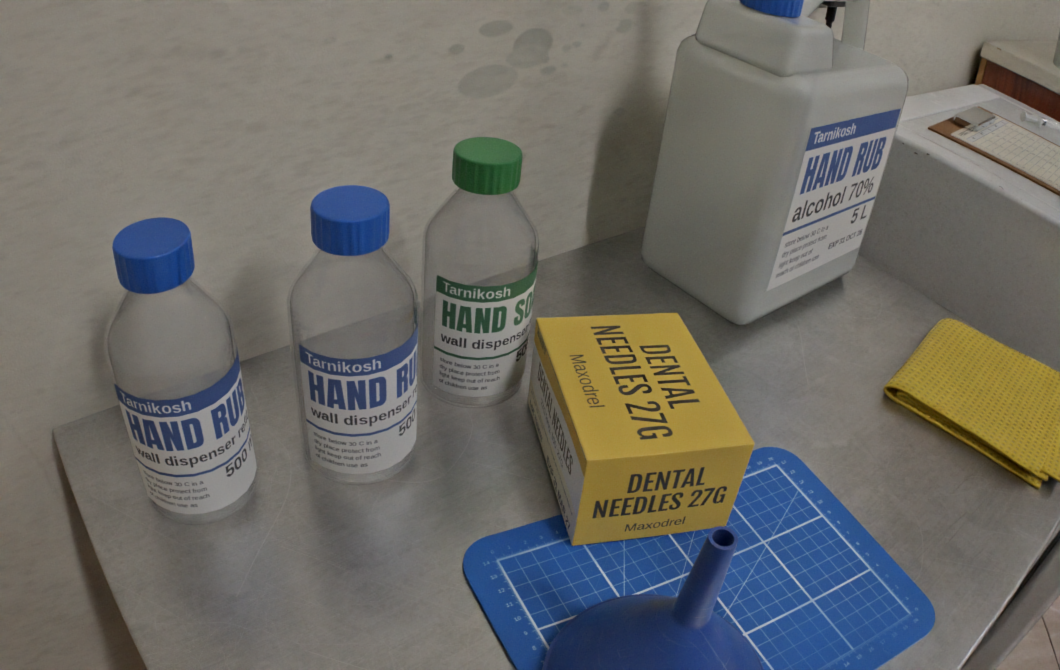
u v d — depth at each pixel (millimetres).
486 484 482
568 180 710
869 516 484
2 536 495
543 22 599
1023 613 818
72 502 529
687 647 321
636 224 807
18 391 459
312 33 483
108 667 631
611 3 632
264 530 430
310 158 532
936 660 389
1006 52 1128
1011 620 835
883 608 418
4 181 391
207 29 435
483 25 566
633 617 348
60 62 382
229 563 407
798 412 567
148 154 451
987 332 792
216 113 468
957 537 471
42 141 398
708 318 656
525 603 409
